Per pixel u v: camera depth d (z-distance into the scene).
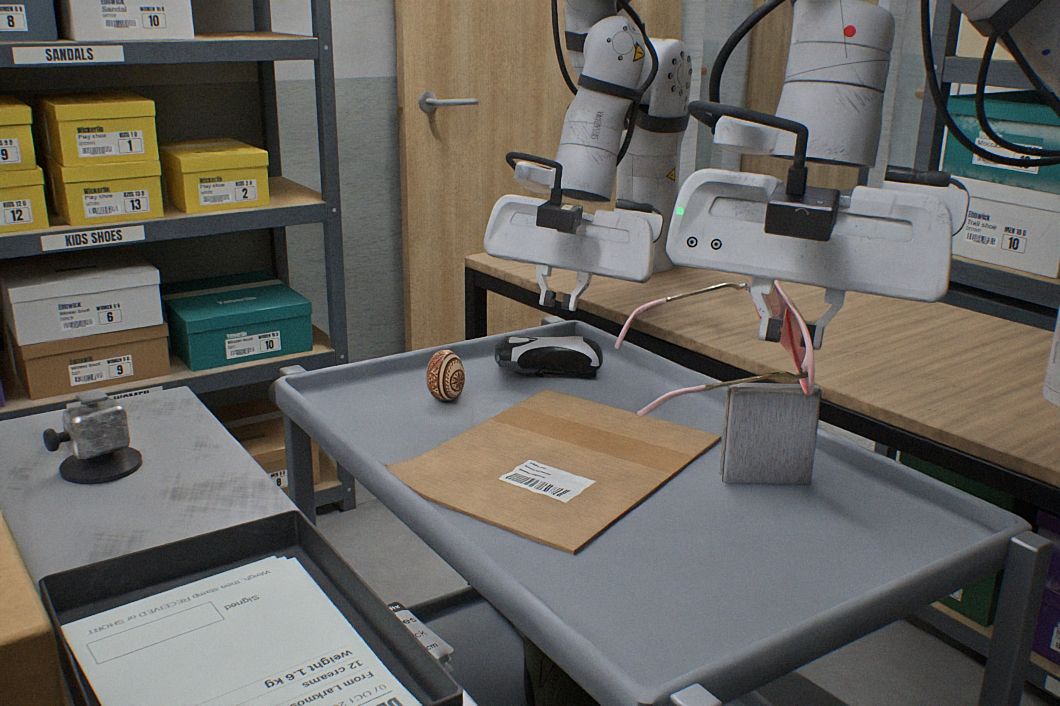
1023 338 1.238
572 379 1.195
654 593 0.772
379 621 0.648
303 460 1.182
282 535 0.752
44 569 0.736
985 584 2.027
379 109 2.836
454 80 2.709
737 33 0.685
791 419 0.922
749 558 0.821
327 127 2.308
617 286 1.433
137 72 2.462
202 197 2.228
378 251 2.962
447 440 1.029
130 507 0.826
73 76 2.387
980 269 1.889
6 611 0.429
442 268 2.858
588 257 1.173
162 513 0.817
